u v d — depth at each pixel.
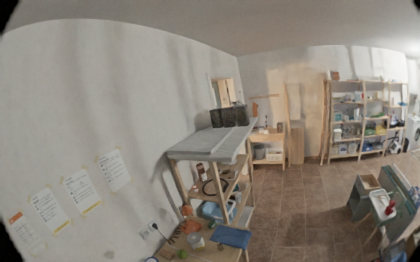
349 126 2.324
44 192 0.264
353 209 1.158
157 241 0.829
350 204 1.264
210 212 1.393
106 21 0.568
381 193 0.659
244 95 3.182
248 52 2.625
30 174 0.212
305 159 2.988
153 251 0.766
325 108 2.500
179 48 1.258
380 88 1.681
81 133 0.513
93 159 0.562
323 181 2.117
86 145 0.534
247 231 0.893
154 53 0.979
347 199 1.481
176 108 1.209
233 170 1.395
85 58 0.504
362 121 1.924
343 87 2.182
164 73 1.085
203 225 1.037
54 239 0.205
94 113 0.586
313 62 2.335
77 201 0.424
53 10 0.181
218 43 1.792
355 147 2.191
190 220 1.076
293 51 2.442
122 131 0.747
